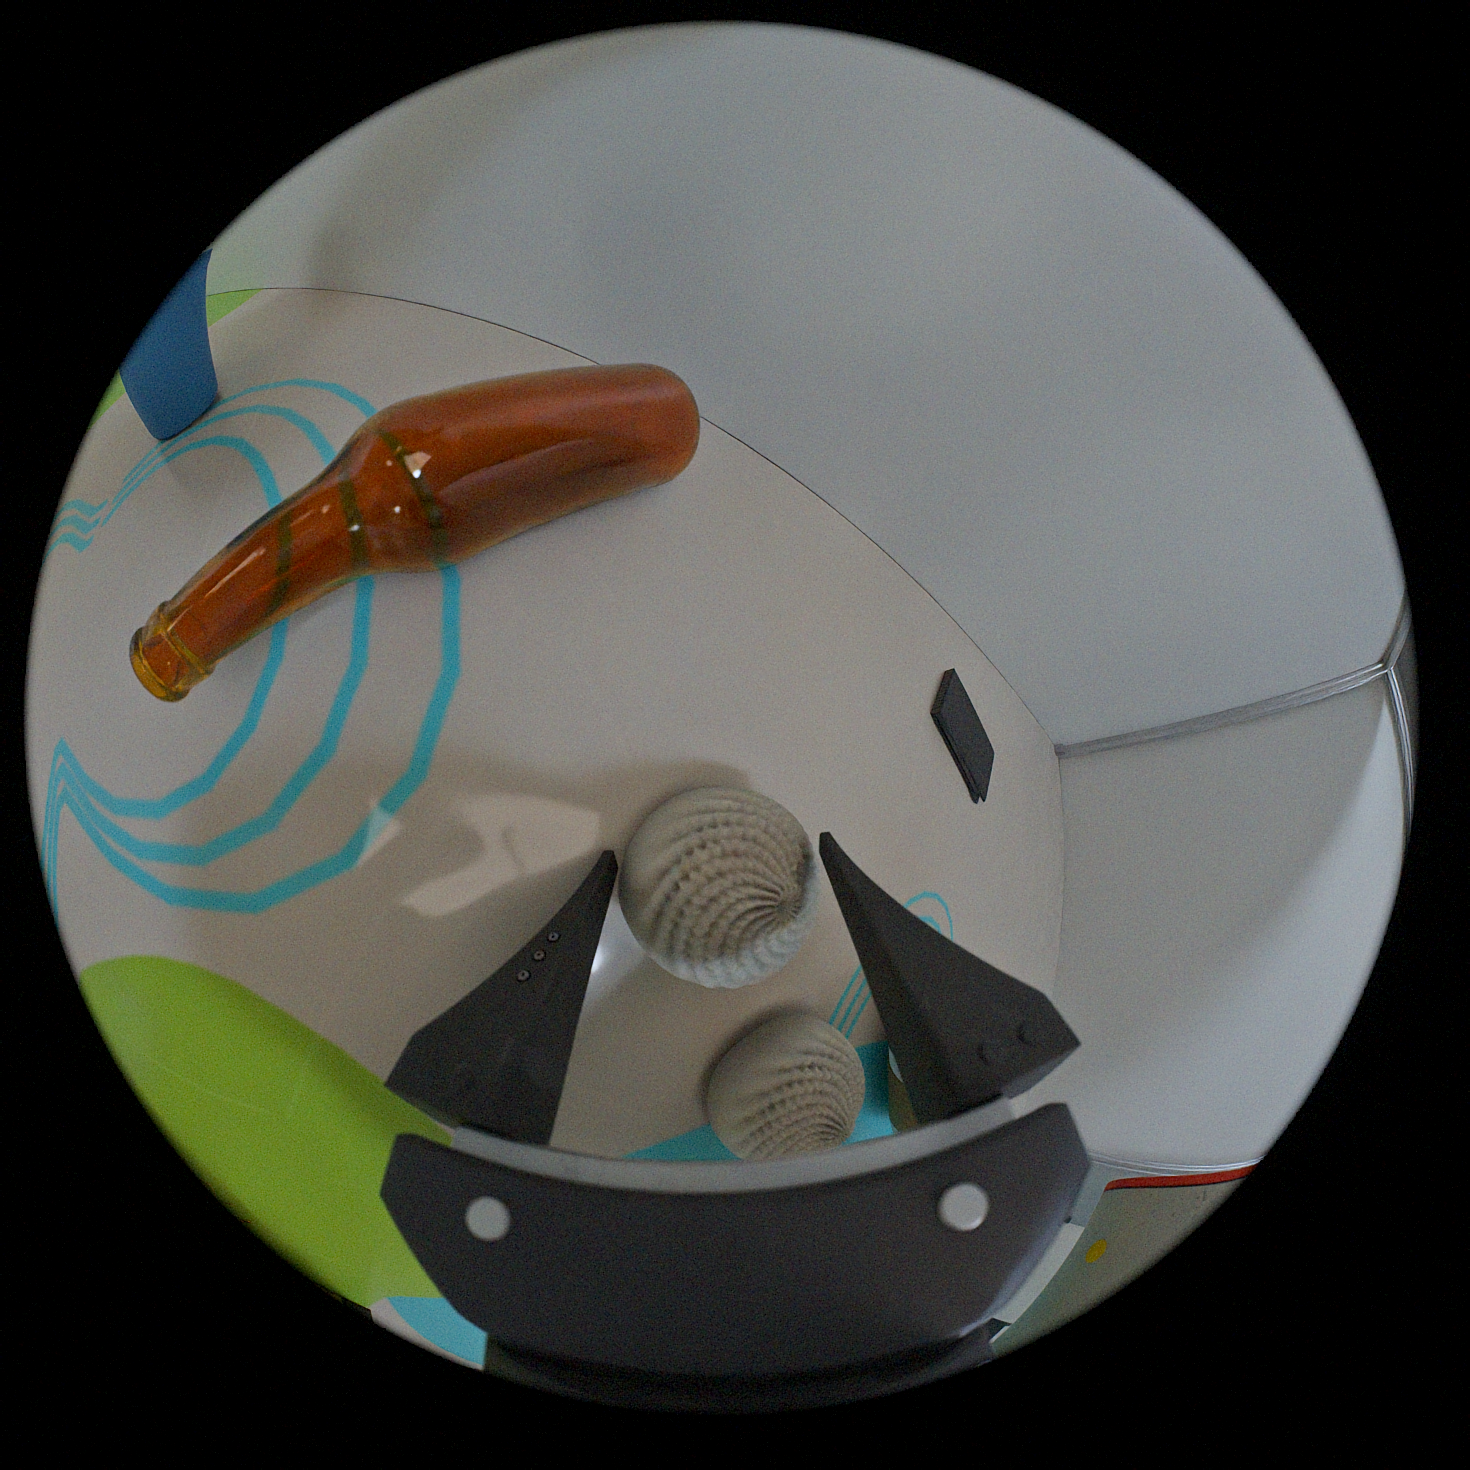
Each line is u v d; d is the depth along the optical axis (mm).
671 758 141
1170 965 233
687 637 158
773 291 120
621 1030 104
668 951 94
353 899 72
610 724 132
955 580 288
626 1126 90
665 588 158
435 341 114
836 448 208
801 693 186
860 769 198
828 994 152
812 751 181
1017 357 109
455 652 107
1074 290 58
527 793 111
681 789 140
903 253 83
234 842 52
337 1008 58
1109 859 395
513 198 59
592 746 126
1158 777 357
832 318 128
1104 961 331
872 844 190
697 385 183
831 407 181
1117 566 197
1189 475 100
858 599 239
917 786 226
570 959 69
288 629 74
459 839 96
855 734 202
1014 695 416
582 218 80
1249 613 136
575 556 138
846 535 256
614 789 127
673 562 163
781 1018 127
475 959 88
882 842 195
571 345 158
